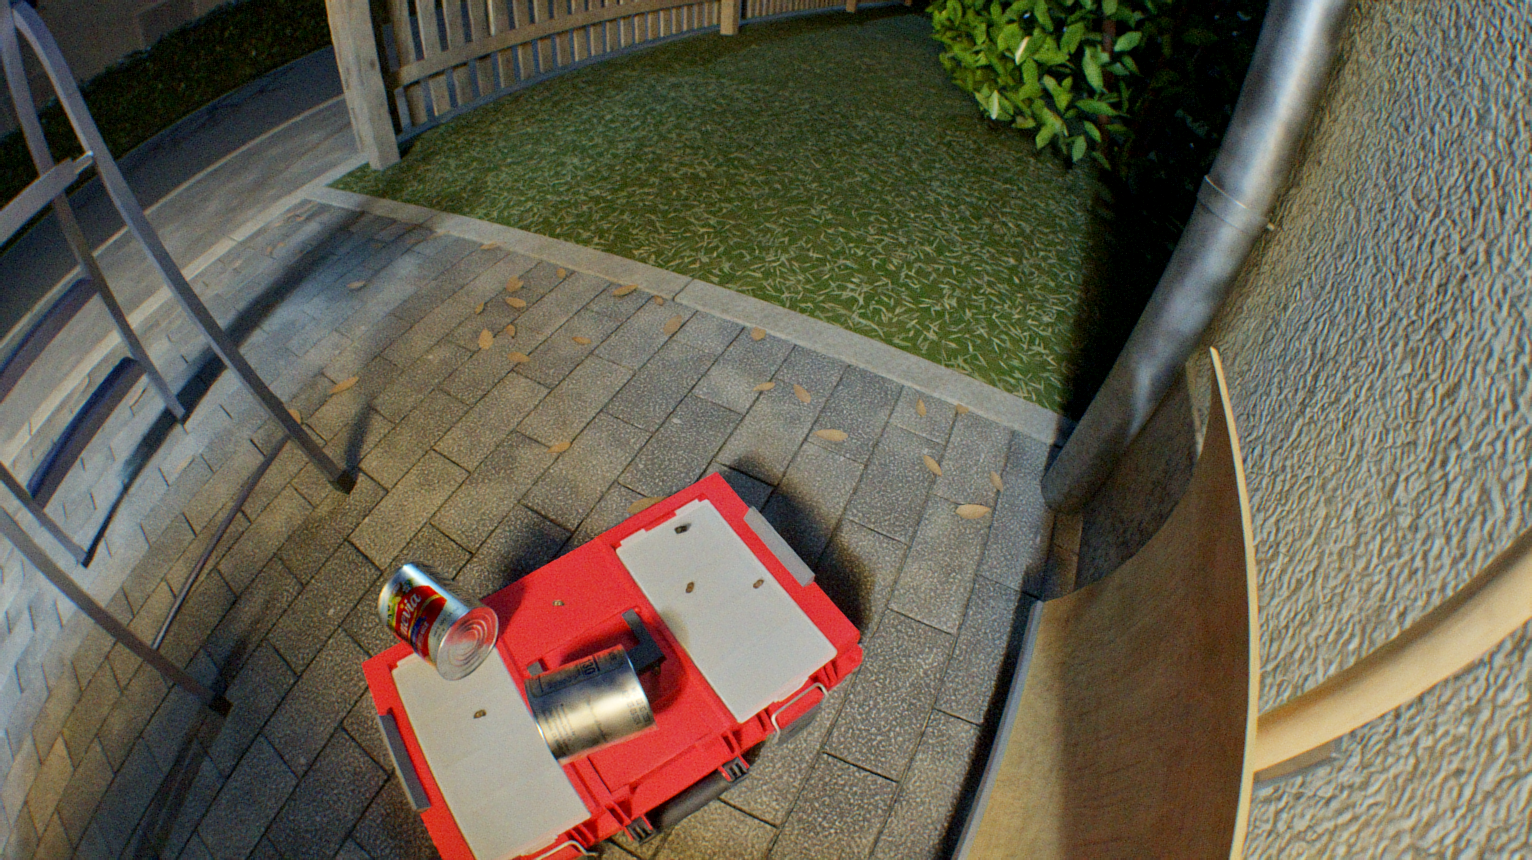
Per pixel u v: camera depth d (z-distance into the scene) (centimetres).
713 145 163.5
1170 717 28.4
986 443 86.9
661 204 134.3
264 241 130.3
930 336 103.7
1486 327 11.4
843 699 60.9
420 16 147.1
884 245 125.9
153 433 78.4
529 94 212.2
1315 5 21.1
